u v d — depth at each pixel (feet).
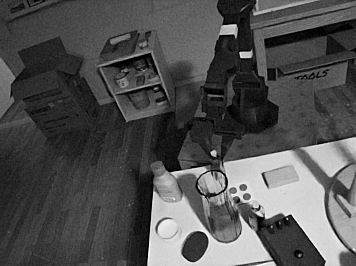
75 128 8.449
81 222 5.766
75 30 7.542
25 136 9.236
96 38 7.718
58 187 6.803
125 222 5.469
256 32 5.142
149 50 6.472
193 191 2.571
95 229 5.532
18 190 7.157
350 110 5.974
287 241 1.838
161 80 7.109
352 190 1.799
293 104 3.278
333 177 2.249
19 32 7.542
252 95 3.049
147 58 7.524
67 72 7.190
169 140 6.964
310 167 2.391
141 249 4.923
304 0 5.016
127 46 6.924
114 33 7.622
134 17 7.313
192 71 8.466
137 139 7.352
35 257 5.385
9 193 7.169
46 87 7.152
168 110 7.841
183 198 2.543
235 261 1.977
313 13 4.762
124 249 5.013
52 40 7.669
